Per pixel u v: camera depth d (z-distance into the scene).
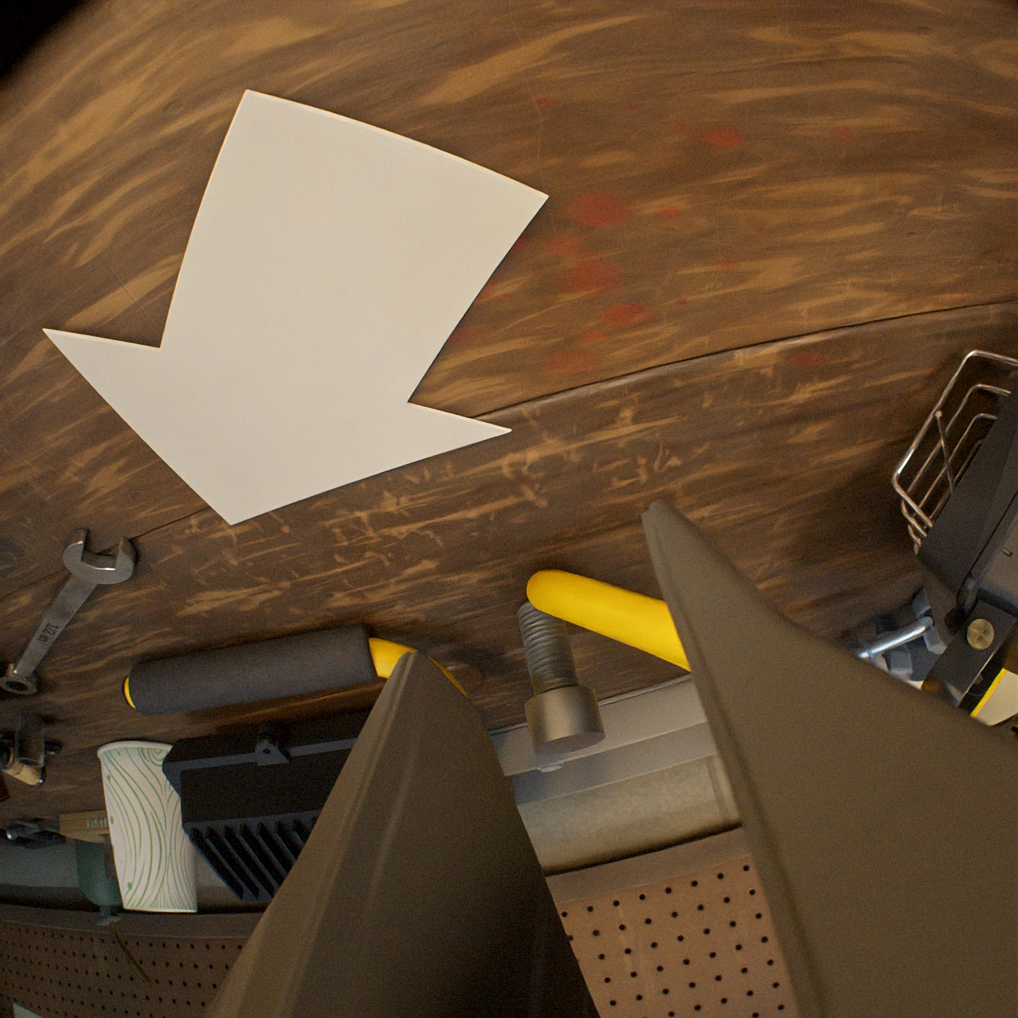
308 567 0.236
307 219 0.117
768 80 0.108
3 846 0.702
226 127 0.095
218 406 0.155
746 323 0.175
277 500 0.194
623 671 0.406
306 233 0.120
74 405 0.140
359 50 0.090
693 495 0.250
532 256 0.144
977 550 0.163
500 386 0.180
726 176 0.131
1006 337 0.197
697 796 0.622
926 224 0.148
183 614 0.244
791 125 0.119
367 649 0.263
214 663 0.256
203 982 0.573
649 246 0.147
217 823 0.281
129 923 0.606
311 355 0.150
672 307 0.166
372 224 0.123
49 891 0.660
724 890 0.559
